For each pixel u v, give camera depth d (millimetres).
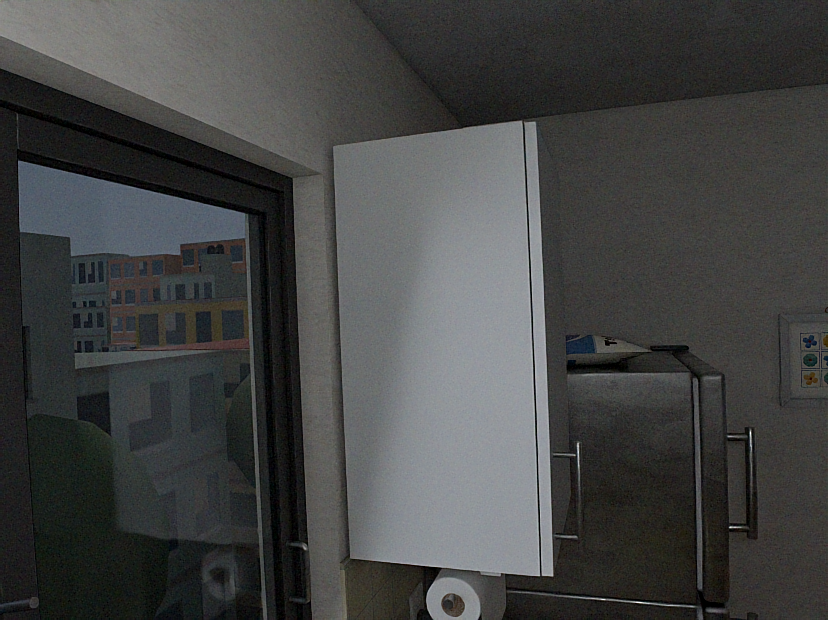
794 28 1260
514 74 1496
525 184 880
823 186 1611
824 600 1617
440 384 923
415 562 939
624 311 1781
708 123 1701
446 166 916
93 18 524
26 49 464
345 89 1054
